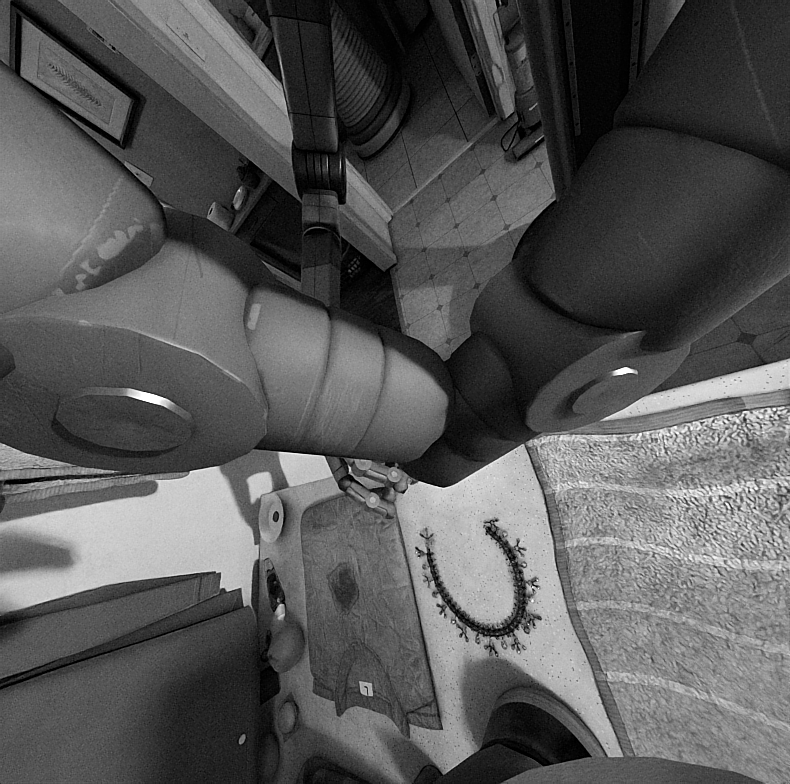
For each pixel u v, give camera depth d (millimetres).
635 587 230
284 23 369
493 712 258
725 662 194
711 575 207
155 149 1399
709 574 207
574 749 213
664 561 222
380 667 358
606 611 237
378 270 1939
